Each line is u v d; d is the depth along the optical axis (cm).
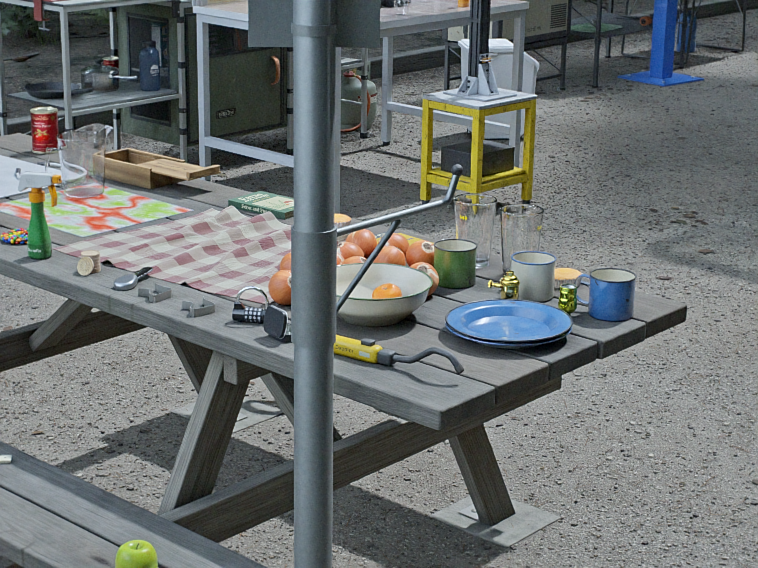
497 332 283.4
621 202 675.0
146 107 739.7
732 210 665.4
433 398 255.2
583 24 971.8
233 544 366.4
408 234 348.4
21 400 449.1
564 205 669.2
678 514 385.0
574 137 800.3
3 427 430.6
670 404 454.0
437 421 251.2
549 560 361.1
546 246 608.9
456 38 885.5
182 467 294.8
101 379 466.3
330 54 173.5
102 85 685.4
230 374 294.1
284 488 310.2
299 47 173.0
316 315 181.6
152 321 296.1
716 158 759.1
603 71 989.1
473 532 373.2
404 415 256.0
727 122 842.3
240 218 358.6
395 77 957.8
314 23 171.6
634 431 434.0
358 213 651.7
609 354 285.6
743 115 861.1
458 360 272.3
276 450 418.3
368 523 377.8
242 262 325.7
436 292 308.7
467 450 361.7
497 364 270.7
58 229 347.8
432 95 651.2
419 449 341.2
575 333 287.0
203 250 331.0
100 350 490.1
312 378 184.3
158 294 300.2
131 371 473.0
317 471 188.0
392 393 257.2
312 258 179.5
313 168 176.6
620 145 783.8
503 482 376.0
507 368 268.9
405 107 760.2
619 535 373.7
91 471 404.0
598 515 383.8
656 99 902.0
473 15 643.3
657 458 417.1
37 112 414.9
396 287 295.5
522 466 410.9
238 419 436.2
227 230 340.5
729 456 419.1
